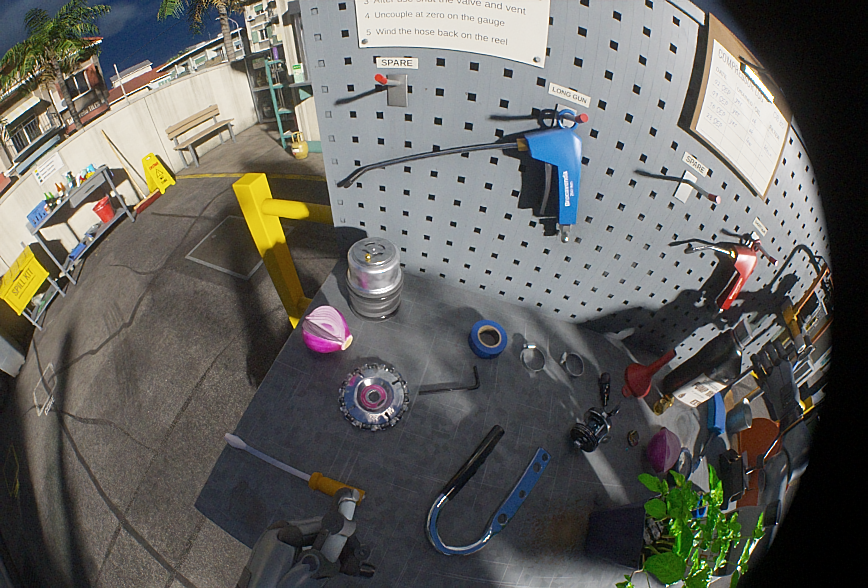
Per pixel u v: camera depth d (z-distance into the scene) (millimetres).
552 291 381
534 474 267
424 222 401
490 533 228
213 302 1669
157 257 2086
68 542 589
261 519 273
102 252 2386
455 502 272
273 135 3825
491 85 208
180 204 2687
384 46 215
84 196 1891
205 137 3707
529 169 263
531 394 343
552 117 200
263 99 4223
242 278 1771
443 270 461
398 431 339
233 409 1223
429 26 178
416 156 307
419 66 224
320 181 2521
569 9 92
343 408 357
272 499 291
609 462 249
